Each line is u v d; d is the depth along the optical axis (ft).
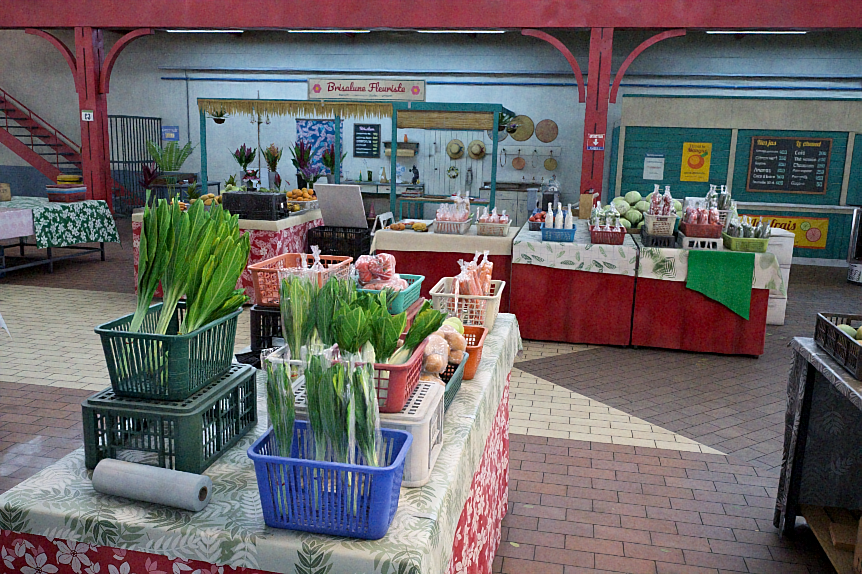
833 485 11.121
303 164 41.603
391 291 8.160
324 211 26.680
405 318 5.623
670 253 20.032
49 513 5.187
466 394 7.870
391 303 8.134
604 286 20.570
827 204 36.801
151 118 49.285
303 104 38.272
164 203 5.601
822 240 37.063
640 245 20.566
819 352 9.951
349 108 37.840
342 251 25.834
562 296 20.818
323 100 38.035
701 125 37.140
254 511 5.281
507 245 21.344
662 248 20.093
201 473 5.830
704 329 20.238
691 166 37.698
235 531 5.007
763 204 37.147
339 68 46.907
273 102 38.539
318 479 4.876
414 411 5.798
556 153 45.759
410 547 4.875
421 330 6.162
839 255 37.054
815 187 36.722
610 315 20.657
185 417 5.636
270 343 9.182
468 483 6.738
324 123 48.285
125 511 5.227
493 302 10.234
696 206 28.214
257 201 25.167
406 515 5.289
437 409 6.299
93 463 5.848
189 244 6.130
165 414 5.648
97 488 5.401
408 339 6.225
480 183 47.012
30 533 5.216
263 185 49.894
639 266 20.238
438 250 21.748
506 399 10.816
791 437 10.696
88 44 38.373
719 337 20.150
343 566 4.784
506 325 10.913
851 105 35.669
